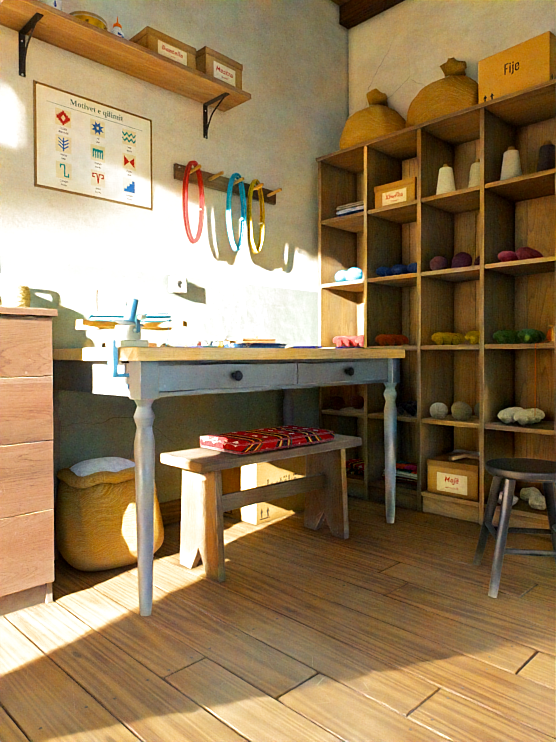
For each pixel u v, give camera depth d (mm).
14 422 1670
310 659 1433
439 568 2040
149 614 1680
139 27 2450
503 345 2474
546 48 2348
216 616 1671
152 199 2502
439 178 2760
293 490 2310
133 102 2432
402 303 3220
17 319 1674
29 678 1355
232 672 1380
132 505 2037
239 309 2869
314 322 3277
